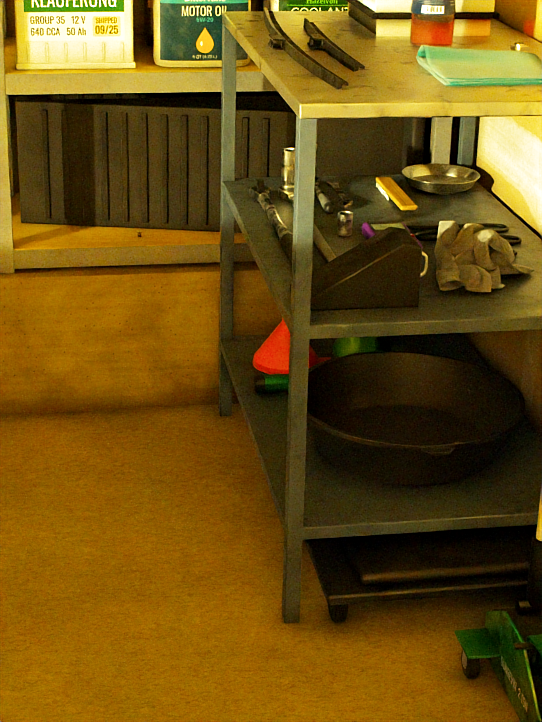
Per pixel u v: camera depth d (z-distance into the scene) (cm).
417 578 212.9
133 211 292.5
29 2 265.3
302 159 191.6
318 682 205.9
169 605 224.2
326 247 229.4
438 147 285.3
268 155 285.6
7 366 285.3
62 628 217.4
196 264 288.8
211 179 288.5
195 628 218.3
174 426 285.7
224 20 258.7
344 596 210.4
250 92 299.6
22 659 209.5
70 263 282.1
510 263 219.2
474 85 202.5
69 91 269.0
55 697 201.1
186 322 288.0
